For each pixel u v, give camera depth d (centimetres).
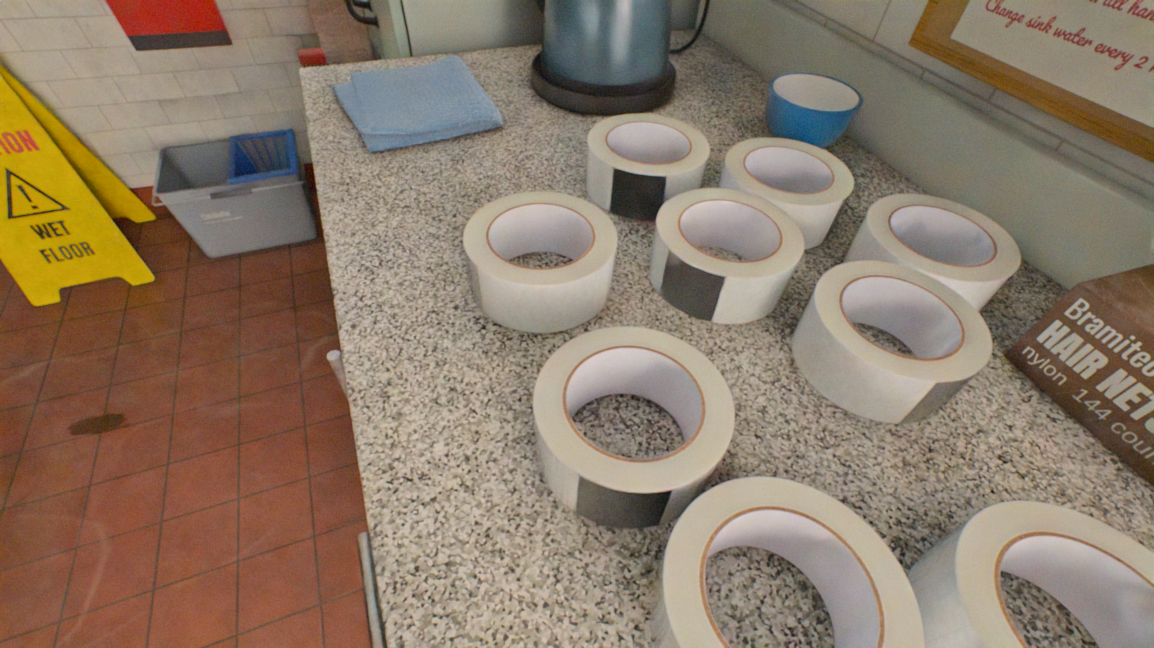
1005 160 47.7
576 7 56.6
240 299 164.0
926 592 26.6
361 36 122.6
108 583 109.9
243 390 142.2
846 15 60.8
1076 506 32.6
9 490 121.8
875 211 44.0
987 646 22.8
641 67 60.6
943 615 25.0
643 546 29.7
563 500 30.8
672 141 52.5
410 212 48.8
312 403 140.6
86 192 149.8
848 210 52.4
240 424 135.4
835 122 53.4
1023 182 46.8
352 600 109.7
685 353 32.8
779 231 41.5
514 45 77.3
